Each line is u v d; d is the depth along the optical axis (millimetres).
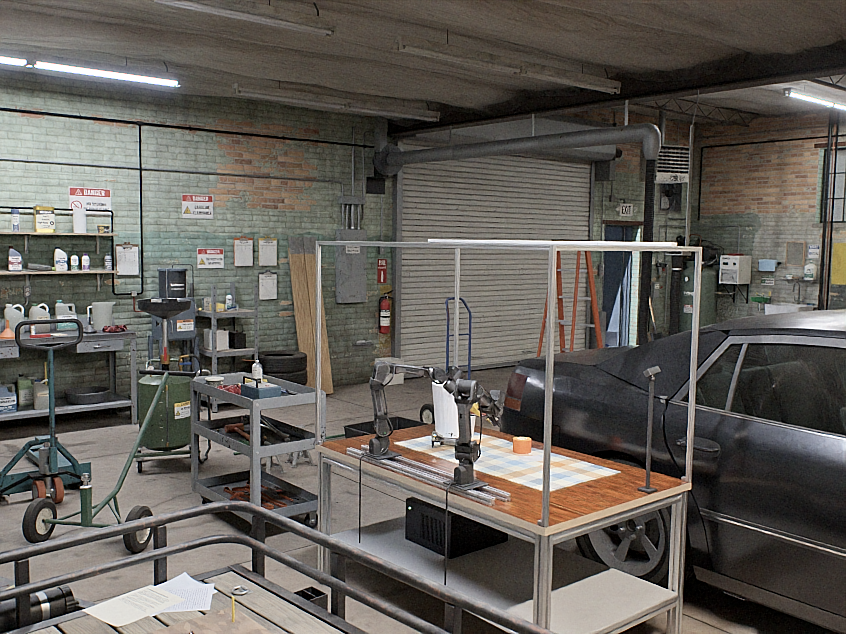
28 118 7612
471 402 3379
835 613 3352
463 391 3408
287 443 4871
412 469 3679
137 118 8249
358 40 6173
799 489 3409
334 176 9781
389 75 7445
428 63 7104
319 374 4196
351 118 9868
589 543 4326
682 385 3981
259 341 9319
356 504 5573
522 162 11696
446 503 3388
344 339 10059
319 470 4234
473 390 3384
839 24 5451
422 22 5771
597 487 3554
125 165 8208
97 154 8027
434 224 10749
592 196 12687
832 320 3744
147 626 2807
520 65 6444
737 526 3620
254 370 5280
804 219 13037
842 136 12513
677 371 4030
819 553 3353
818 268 12907
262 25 5915
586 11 5164
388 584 4286
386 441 3893
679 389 3989
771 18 5285
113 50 6079
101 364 8212
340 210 9872
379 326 10289
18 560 2796
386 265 10371
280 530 5055
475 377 10852
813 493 3365
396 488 3741
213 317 8313
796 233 13147
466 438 3413
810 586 3402
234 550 4720
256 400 4712
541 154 11818
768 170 13453
